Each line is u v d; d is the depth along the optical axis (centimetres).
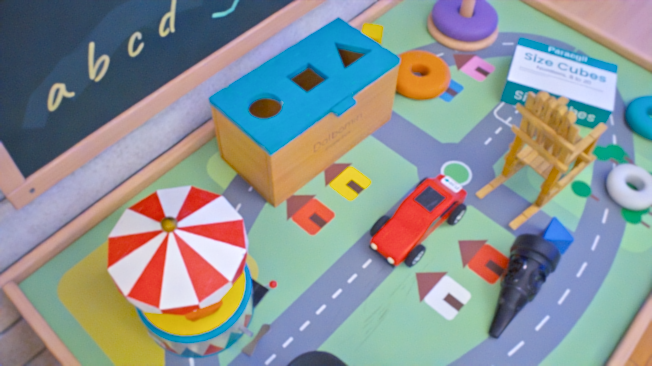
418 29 93.7
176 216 53.5
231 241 53.9
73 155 63.4
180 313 51.5
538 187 75.8
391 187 75.5
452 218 70.1
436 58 86.6
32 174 61.0
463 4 89.5
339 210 73.3
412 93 83.2
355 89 69.6
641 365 112.3
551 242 64.6
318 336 63.8
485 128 81.6
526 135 67.8
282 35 82.7
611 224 72.7
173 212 54.1
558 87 80.3
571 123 59.5
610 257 69.9
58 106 58.6
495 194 75.1
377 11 93.6
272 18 76.4
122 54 61.1
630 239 71.4
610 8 111.1
